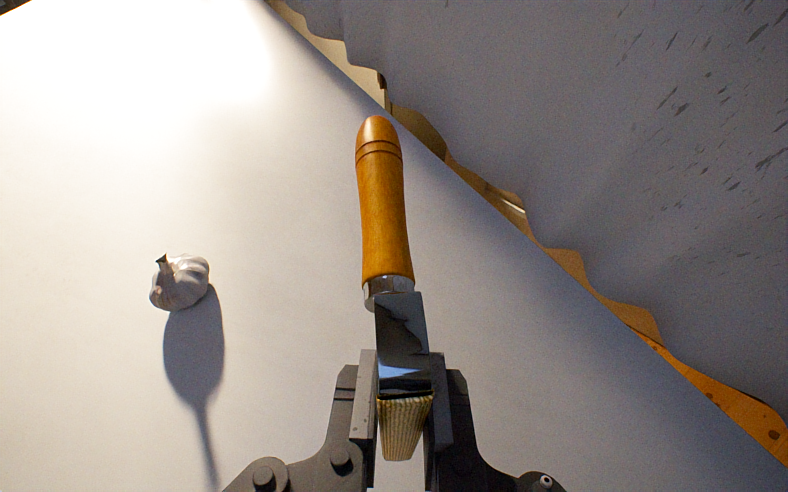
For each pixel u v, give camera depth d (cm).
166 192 49.9
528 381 39.6
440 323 42.2
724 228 27.5
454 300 43.1
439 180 49.1
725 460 36.3
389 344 10.5
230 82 56.9
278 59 58.3
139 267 46.0
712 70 22.7
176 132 53.7
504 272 44.1
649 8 24.4
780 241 26.8
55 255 47.1
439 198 48.1
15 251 47.5
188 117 54.6
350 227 47.0
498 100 38.5
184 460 37.9
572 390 39.1
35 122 55.3
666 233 31.6
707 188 27.2
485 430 38.0
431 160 50.3
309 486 10.8
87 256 46.8
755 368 33.9
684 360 39.2
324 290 44.1
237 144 52.5
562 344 40.9
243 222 47.8
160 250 46.8
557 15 28.5
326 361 41.1
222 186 50.0
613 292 40.9
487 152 44.9
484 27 34.3
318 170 50.4
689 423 37.6
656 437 37.2
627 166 30.9
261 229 47.4
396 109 104.9
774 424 109.9
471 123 43.3
